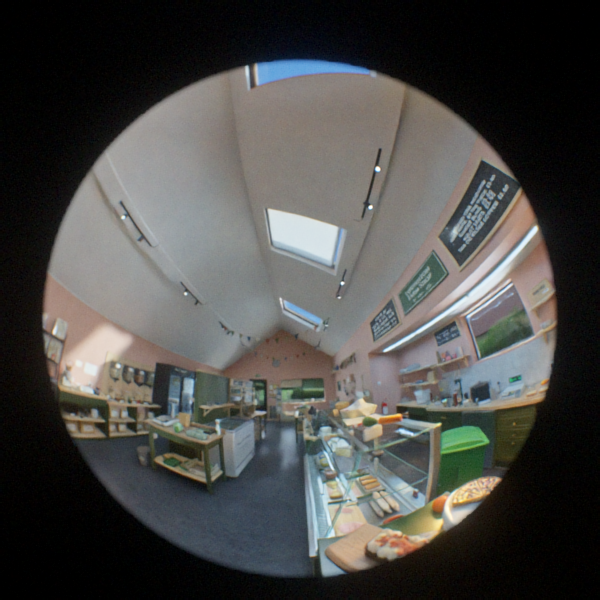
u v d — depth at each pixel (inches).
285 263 148.62
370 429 22.37
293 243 126.56
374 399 127.02
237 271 150.39
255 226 123.27
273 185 80.08
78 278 31.10
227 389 123.42
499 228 17.77
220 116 32.66
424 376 102.87
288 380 303.05
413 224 58.39
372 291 116.73
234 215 101.89
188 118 23.26
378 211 64.70
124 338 85.09
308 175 65.38
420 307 72.33
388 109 16.90
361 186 55.57
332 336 232.54
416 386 111.39
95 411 32.82
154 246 70.78
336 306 156.45
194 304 131.01
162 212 61.24
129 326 90.46
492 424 22.96
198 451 62.70
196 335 172.86
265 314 254.32
